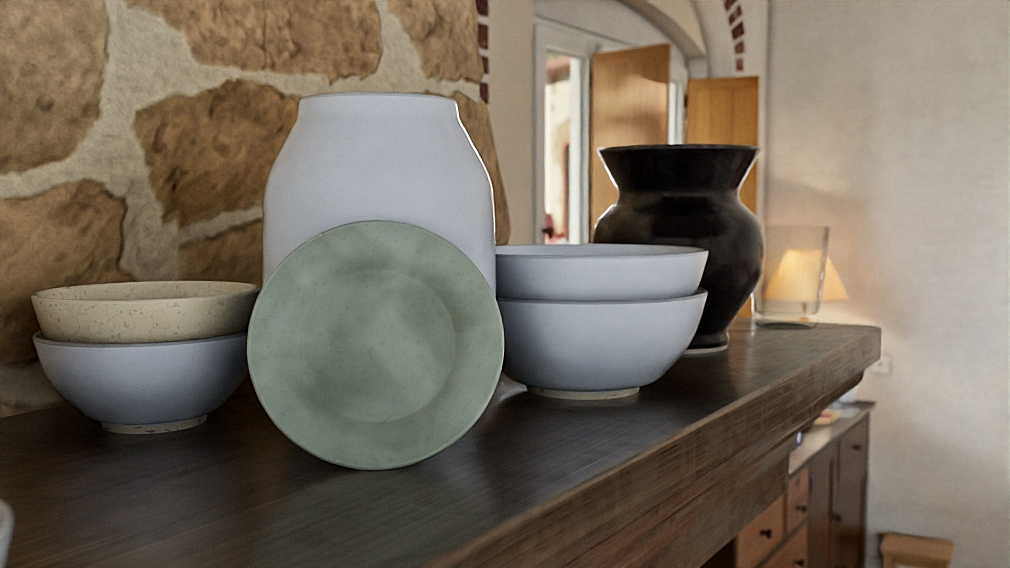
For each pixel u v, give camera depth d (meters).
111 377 0.449
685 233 0.693
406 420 0.425
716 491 0.693
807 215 4.611
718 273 0.697
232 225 0.671
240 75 0.705
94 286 0.529
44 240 0.544
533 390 0.576
